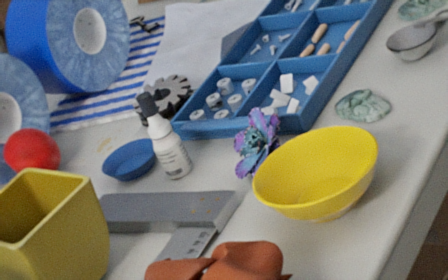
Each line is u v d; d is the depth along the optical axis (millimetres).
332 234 745
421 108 844
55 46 1073
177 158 899
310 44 1025
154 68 1132
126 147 977
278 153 805
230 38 1046
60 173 802
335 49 992
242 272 644
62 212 760
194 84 1061
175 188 896
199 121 938
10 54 1104
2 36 2771
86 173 991
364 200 765
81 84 1103
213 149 929
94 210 786
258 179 783
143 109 881
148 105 878
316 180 803
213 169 897
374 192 769
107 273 823
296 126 884
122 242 855
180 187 894
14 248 733
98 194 945
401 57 910
